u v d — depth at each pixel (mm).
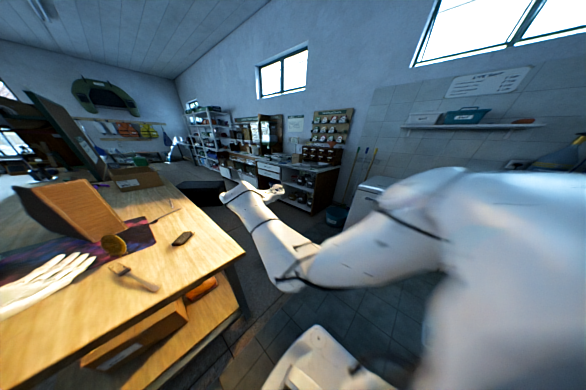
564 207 55
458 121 1074
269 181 2652
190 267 445
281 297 1000
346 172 2036
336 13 1429
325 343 566
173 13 2028
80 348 275
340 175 2116
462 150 1243
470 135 1183
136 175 977
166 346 642
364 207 1368
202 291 826
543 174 87
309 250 275
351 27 1399
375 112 1533
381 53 1337
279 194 629
